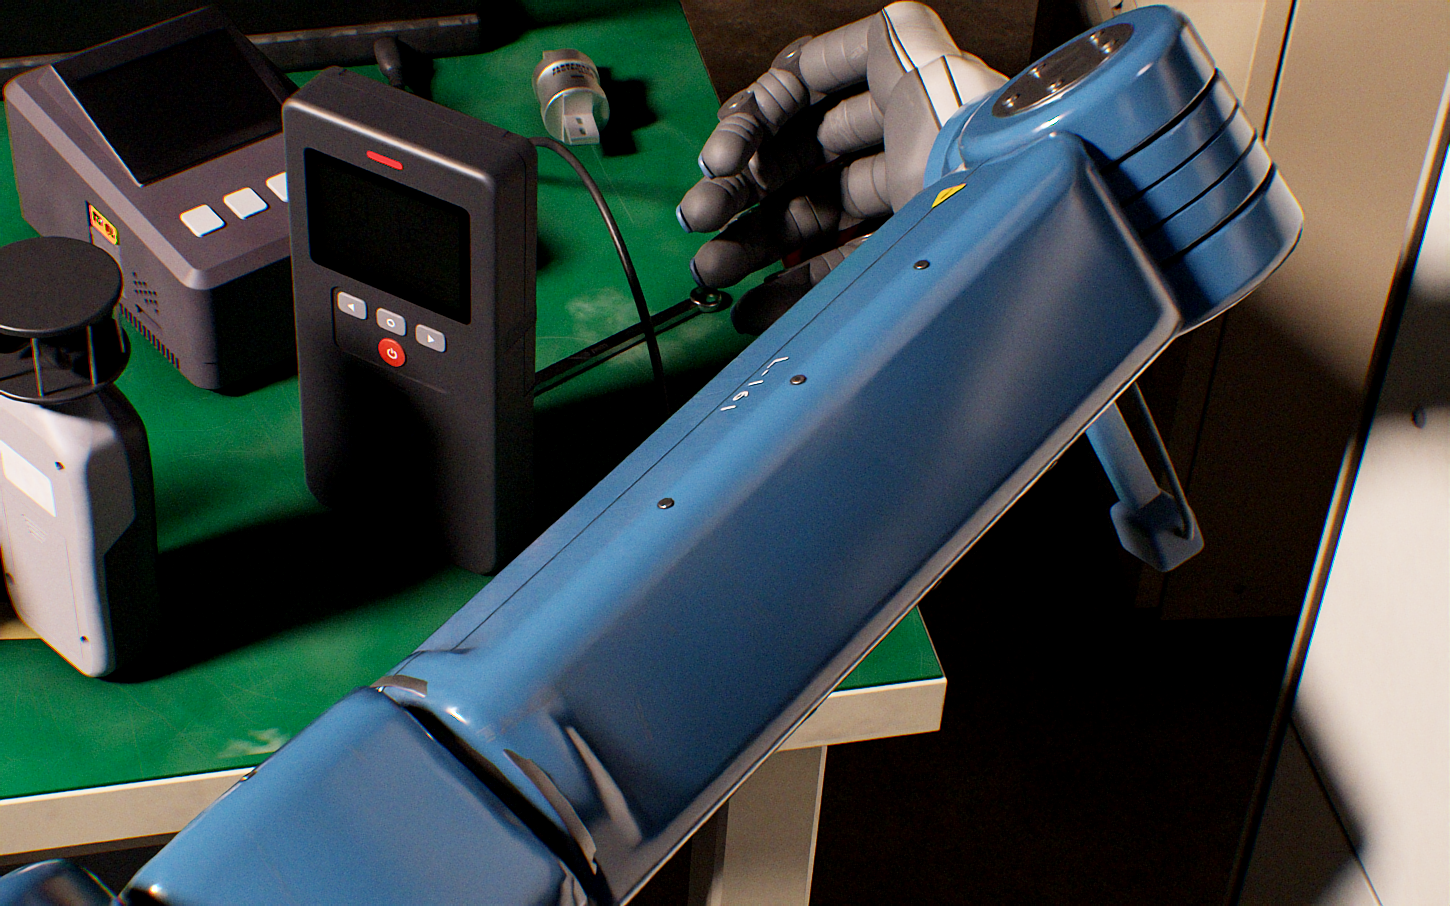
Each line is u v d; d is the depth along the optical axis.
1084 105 0.774
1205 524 1.866
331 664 0.942
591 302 1.100
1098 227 0.764
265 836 0.610
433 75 1.216
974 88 0.895
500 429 0.930
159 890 0.601
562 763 0.649
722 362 1.076
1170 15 0.795
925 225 0.767
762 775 1.013
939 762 1.932
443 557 0.981
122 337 0.860
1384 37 1.611
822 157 1.062
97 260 0.854
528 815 0.646
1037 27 2.157
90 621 0.902
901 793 1.908
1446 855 1.088
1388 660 1.124
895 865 1.859
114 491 0.871
